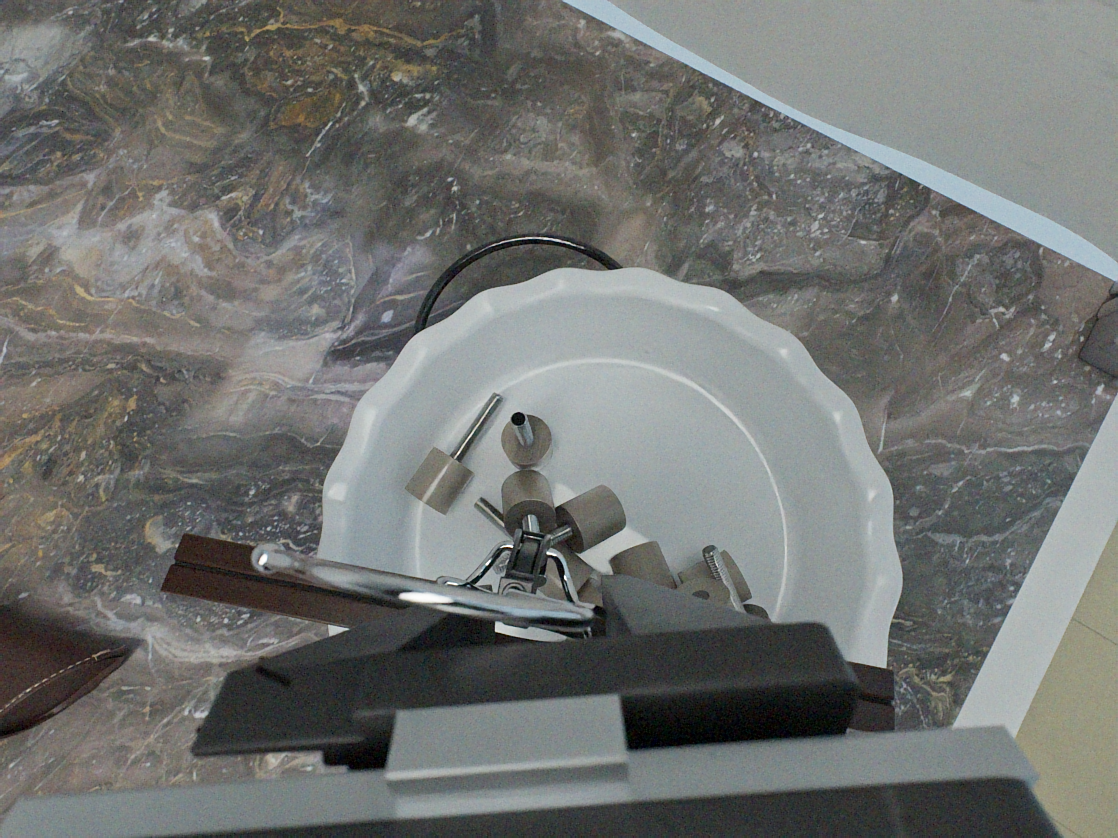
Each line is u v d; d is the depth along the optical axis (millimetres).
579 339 334
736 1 370
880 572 268
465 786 56
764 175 397
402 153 411
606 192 399
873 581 268
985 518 341
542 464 318
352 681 69
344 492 285
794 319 373
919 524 342
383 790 59
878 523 274
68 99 431
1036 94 324
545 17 433
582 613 74
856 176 395
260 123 421
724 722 63
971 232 382
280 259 396
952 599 332
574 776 56
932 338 367
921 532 341
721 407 334
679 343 324
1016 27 302
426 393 312
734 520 320
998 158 366
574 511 291
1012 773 56
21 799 61
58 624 346
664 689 60
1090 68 301
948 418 355
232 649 340
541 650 65
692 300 303
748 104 410
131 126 424
